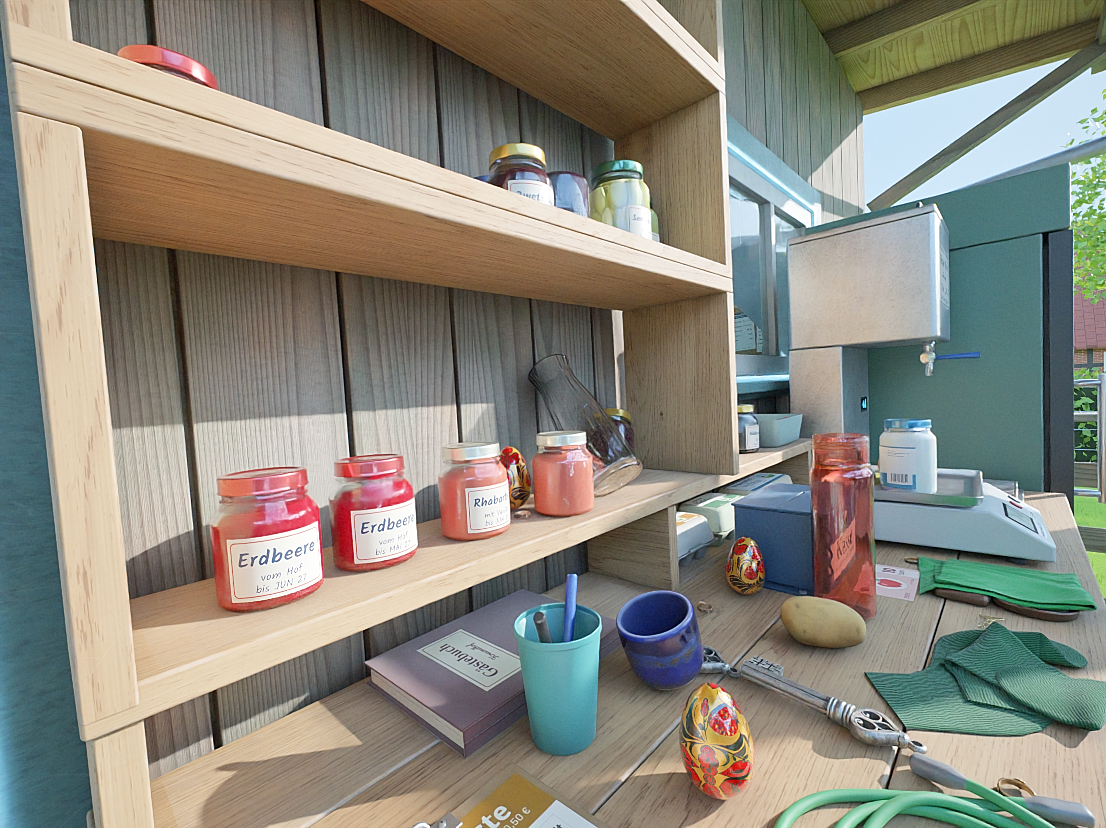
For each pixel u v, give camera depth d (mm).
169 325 429
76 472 231
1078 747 381
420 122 610
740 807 344
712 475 782
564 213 482
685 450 820
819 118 1851
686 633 461
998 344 1224
